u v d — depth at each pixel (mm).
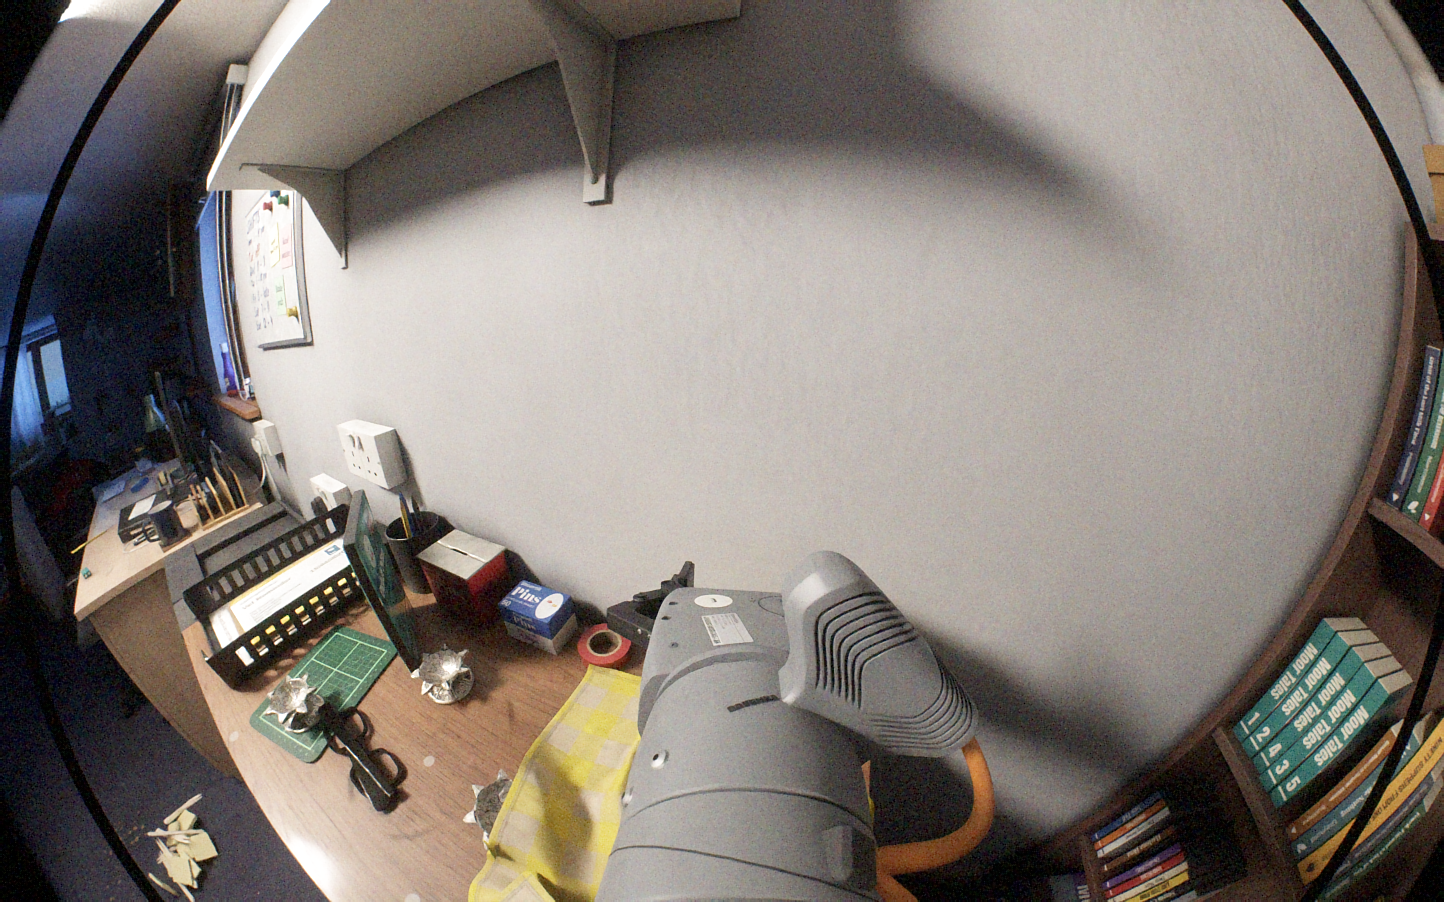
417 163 286
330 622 356
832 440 283
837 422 277
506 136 255
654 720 106
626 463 344
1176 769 263
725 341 278
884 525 296
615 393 321
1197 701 252
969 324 225
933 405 252
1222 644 223
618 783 251
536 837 195
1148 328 181
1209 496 196
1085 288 189
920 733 99
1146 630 252
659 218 255
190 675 384
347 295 390
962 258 211
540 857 184
